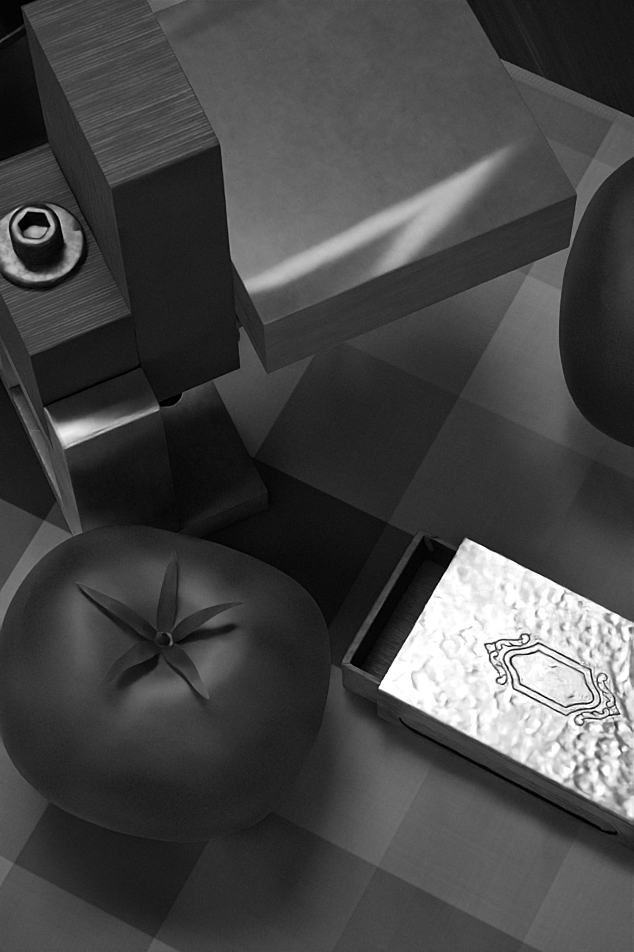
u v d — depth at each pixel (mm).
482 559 524
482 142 477
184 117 434
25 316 469
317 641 491
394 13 489
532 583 522
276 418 555
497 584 522
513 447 551
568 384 525
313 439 553
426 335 562
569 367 521
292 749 484
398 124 479
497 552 525
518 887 513
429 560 539
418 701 512
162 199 439
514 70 589
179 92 436
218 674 475
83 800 484
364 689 523
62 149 468
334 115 480
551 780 505
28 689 478
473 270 481
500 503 546
